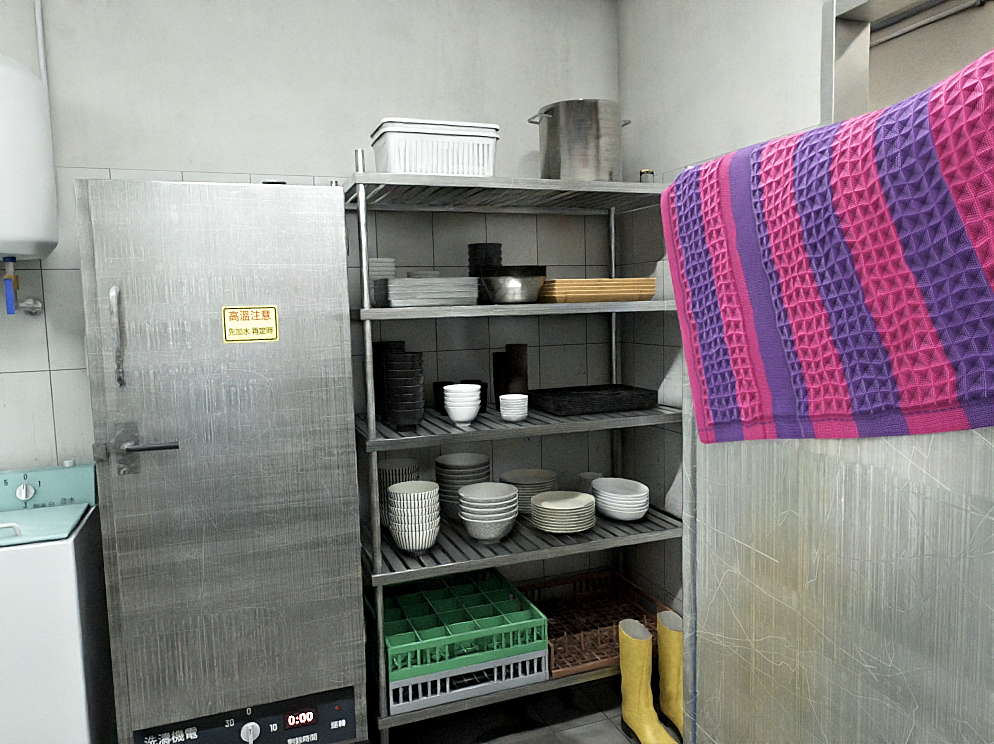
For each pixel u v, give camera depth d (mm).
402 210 2460
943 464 222
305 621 1902
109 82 2143
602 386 2628
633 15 2608
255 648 1862
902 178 213
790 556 286
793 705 290
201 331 1756
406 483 2223
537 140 2638
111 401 1699
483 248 2375
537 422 2192
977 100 192
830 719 272
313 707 1955
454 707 2109
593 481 2559
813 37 1835
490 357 2640
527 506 2493
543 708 2421
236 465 1810
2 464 2123
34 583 1779
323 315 1856
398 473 2309
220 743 1877
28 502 2062
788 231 266
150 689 1780
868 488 249
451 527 2638
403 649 2046
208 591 1810
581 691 2520
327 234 1844
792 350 273
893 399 232
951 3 2676
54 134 2104
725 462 321
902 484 236
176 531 1772
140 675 1769
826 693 273
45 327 2134
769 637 301
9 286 1896
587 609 2684
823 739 276
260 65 2286
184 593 1790
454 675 2108
